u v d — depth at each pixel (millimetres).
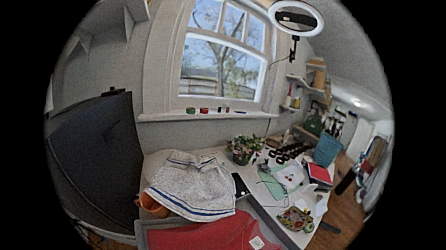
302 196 314
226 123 649
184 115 456
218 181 409
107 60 187
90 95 194
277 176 443
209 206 254
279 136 965
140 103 375
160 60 322
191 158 447
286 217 205
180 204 218
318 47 627
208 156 567
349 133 2076
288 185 377
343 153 2125
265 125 853
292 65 700
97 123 108
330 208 521
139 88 344
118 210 100
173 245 110
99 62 160
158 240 109
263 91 735
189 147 605
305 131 954
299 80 649
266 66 648
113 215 73
